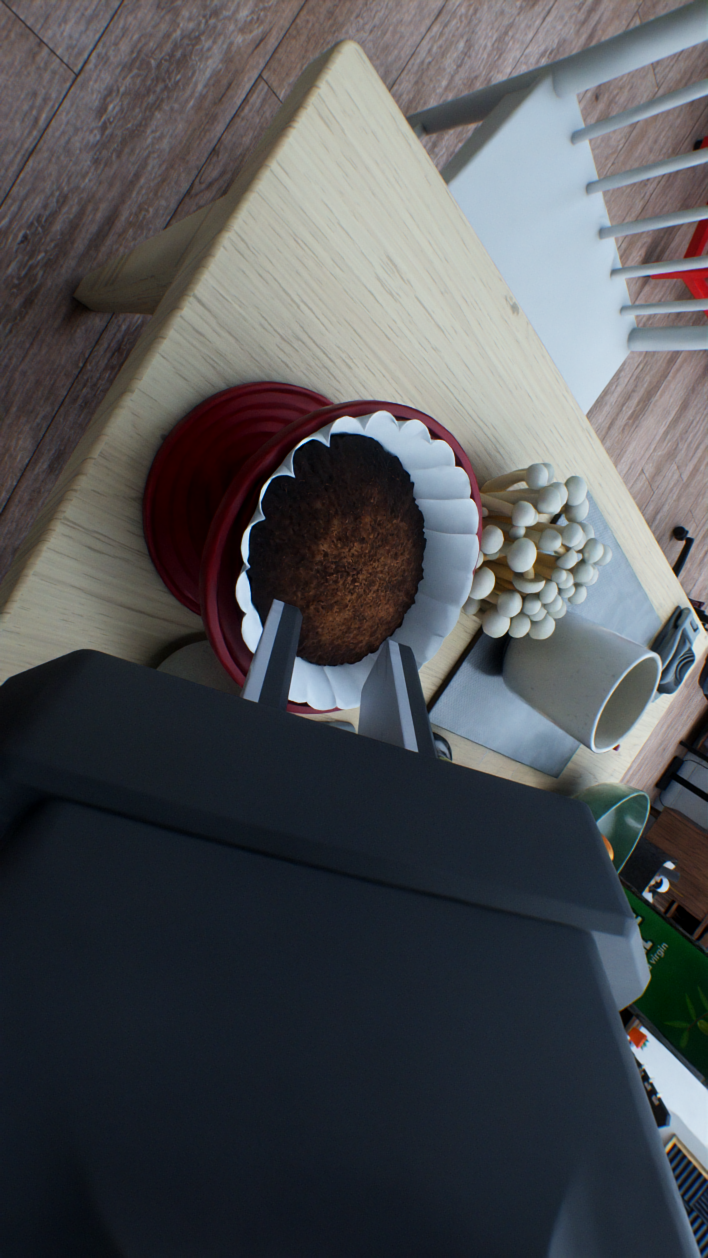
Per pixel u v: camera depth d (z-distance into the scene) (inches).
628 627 21.36
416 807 3.08
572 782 25.52
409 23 33.36
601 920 2.94
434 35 34.56
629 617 21.03
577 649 14.24
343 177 8.41
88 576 8.71
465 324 11.01
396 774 3.24
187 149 29.63
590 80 20.99
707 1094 124.30
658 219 24.81
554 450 14.40
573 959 2.73
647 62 19.58
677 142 51.82
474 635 15.71
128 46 26.24
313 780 2.95
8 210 26.33
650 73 46.29
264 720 3.18
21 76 24.49
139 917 2.10
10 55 23.97
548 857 3.15
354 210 8.73
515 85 23.29
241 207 7.78
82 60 25.49
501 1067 2.15
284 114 8.00
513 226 23.79
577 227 25.99
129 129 27.74
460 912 2.72
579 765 25.12
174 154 29.38
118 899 2.13
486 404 12.28
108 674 2.98
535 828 3.31
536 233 24.70
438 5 33.88
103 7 25.07
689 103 50.57
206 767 2.73
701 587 105.29
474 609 12.73
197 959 2.06
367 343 9.91
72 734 2.57
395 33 33.15
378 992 2.23
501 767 20.32
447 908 2.71
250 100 30.32
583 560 13.21
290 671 4.61
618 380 62.03
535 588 11.65
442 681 15.72
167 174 29.60
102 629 9.21
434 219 9.62
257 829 2.57
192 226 13.71
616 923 2.96
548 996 2.50
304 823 2.69
